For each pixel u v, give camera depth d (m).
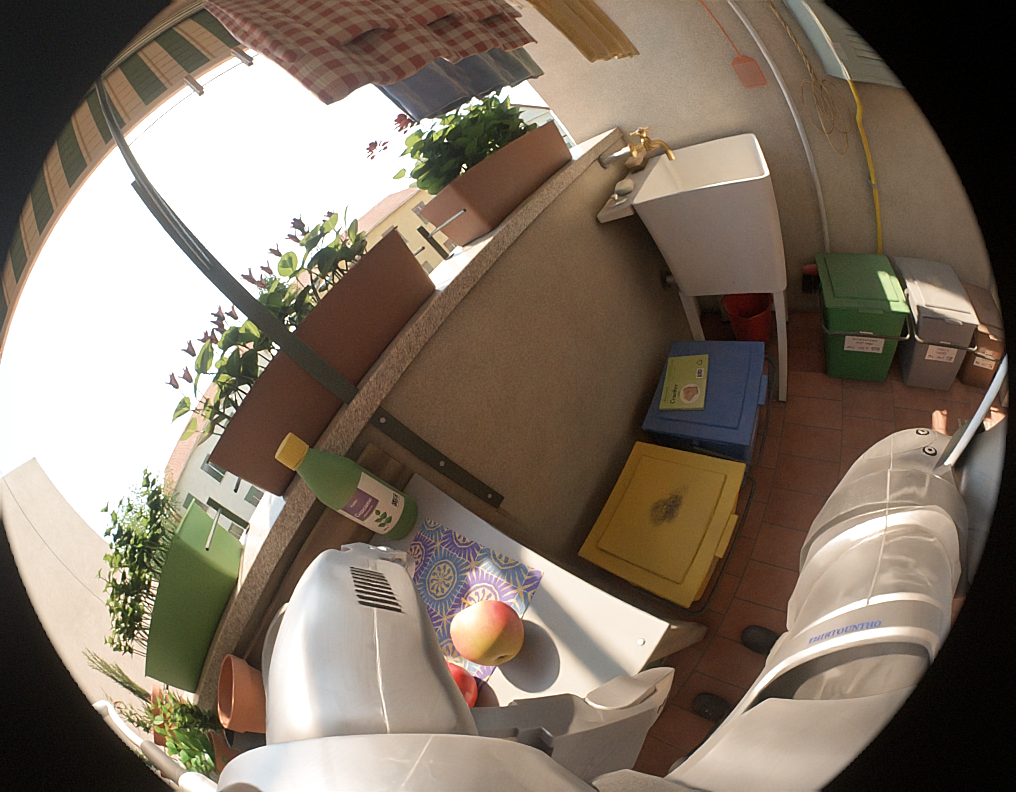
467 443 0.605
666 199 0.608
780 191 0.658
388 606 0.057
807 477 0.661
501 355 0.636
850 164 0.338
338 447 0.444
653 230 0.713
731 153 0.656
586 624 0.204
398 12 0.140
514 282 0.641
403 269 0.515
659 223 0.682
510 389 0.658
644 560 0.594
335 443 0.441
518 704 0.055
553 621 0.222
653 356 1.044
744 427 0.619
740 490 0.821
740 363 0.712
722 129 0.627
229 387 0.397
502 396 0.647
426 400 0.546
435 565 0.345
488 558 0.308
